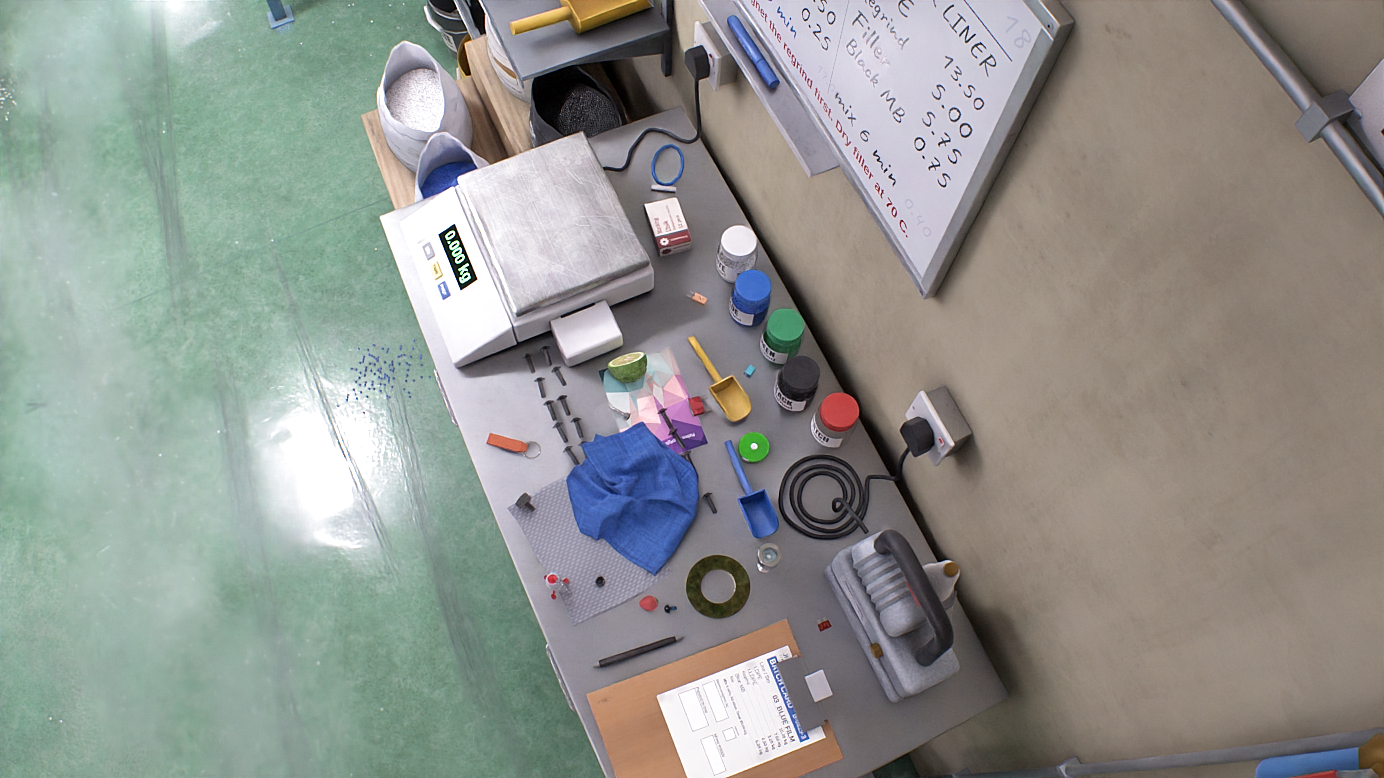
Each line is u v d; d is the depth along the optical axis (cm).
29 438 246.7
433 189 219.3
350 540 239.8
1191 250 76.2
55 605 229.3
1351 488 67.8
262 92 294.1
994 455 125.4
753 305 161.1
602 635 147.3
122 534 237.6
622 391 162.9
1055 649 128.8
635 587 150.3
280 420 251.6
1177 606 96.9
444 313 163.5
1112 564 106.8
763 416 162.0
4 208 275.7
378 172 282.8
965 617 149.8
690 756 140.2
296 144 286.3
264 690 224.2
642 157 181.4
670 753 140.4
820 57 124.4
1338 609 73.3
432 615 233.4
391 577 236.6
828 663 146.6
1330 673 76.5
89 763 214.4
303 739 220.2
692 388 163.6
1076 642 122.1
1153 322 84.6
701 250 173.9
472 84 246.8
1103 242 87.2
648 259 161.1
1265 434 75.5
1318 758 73.1
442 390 173.3
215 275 268.0
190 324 261.8
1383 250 57.7
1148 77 72.9
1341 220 60.2
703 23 155.3
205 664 225.9
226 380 255.5
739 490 156.9
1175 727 105.1
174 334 260.4
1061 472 110.5
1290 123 61.3
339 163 283.8
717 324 168.3
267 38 303.0
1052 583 122.8
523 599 235.8
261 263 269.9
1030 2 80.1
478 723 223.7
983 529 137.3
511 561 239.4
